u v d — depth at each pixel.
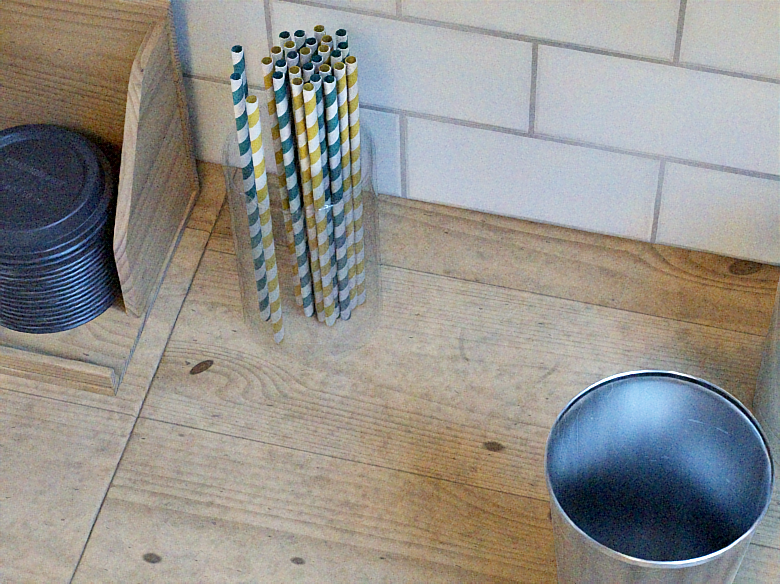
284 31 0.997
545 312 1.138
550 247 1.167
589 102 1.087
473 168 1.155
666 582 0.856
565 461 0.910
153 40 1.068
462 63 1.088
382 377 1.113
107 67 1.119
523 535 1.049
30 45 1.121
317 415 1.098
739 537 0.917
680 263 1.158
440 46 1.082
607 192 1.141
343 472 1.075
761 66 1.033
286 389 1.110
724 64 1.039
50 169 1.100
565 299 1.144
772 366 1.031
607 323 1.132
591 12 1.034
